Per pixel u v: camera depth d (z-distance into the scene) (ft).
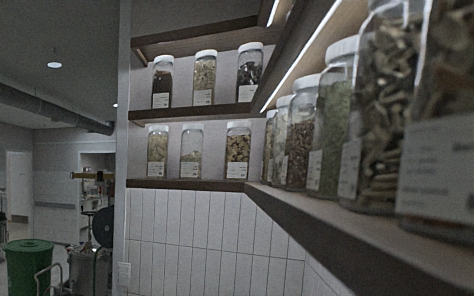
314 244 0.970
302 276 4.433
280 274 4.554
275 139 2.712
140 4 5.095
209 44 4.353
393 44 0.951
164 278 5.354
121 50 5.286
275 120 2.740
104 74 10.839
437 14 0.691
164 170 4.502
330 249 0.833
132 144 5.382
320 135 1.599
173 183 4.254
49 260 13.126
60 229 26.123
